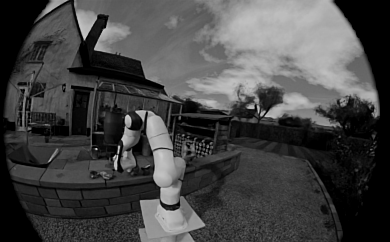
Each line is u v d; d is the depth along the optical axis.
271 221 0.802
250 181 1.924
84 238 0.307
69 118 2.895
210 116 2.479
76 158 1.684
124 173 0.958
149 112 0.628
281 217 0.813
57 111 2.416
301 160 3.166
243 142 7.285
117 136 2.360
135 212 0.911
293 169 2.368
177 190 0.544
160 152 0.512
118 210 0.800
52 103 2.174
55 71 1.968
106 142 2.239
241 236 0.688
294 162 3.009
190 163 1.563
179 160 0.601
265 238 0.582
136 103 5.046
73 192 0.498
